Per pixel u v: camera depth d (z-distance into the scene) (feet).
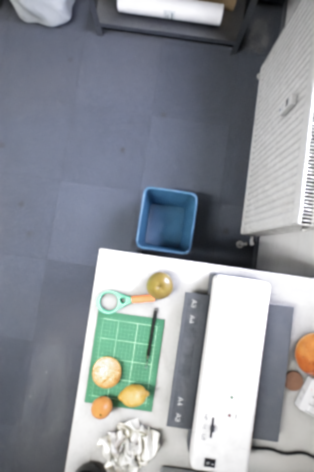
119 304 2.186
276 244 4.272
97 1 5.475
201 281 2.238
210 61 5.412
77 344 5.096
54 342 5.096
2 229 5.211
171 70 5.398
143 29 5.118
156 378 2.186
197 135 5.325
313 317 2.225
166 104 5.359
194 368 2.065
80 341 5.099
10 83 5.374
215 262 5.189
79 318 5.123
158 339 2.203
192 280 2.239
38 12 4.932
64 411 5.027
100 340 2.201
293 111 3.300
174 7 4.827
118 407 2.180
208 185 5.271
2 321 5.115
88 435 2.167
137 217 5.232
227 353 1.911
